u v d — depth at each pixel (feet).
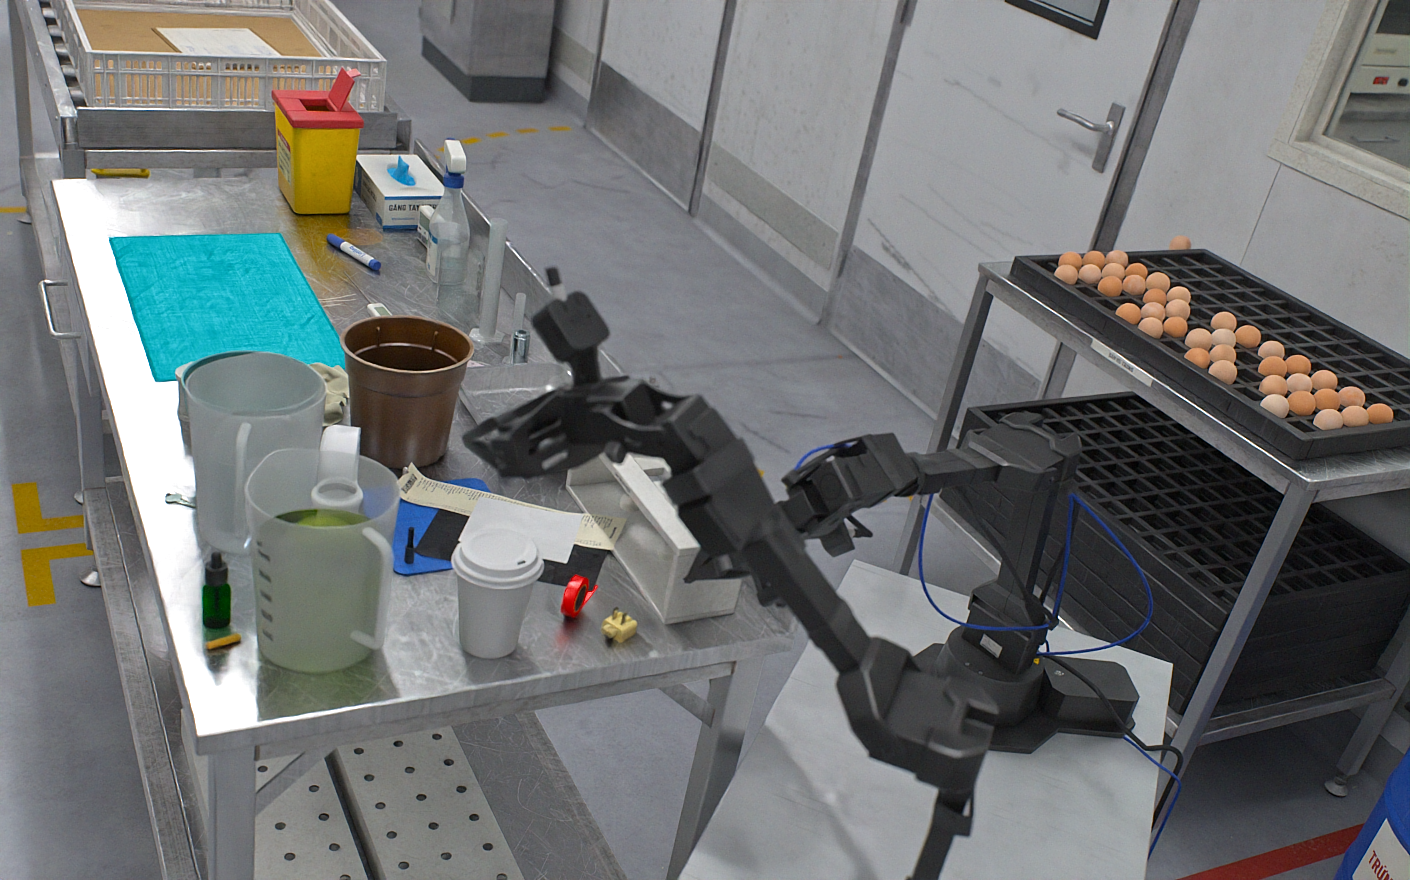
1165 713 6.122
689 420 3.461
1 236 13.878
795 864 5.014
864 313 14.163
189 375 5.640
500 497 5.757
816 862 5.037
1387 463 7.483
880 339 13.958
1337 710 8.653
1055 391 11.804
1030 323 11.983
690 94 17.022
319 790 6.671
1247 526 8.933
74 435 10.900
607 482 5.952
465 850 6.477
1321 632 8.421
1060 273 8.892
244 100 9.186
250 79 9.878
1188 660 8.129
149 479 5.509
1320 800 9.247
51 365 11.796
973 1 12.252
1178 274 9.489
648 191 17.907
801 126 14.938
